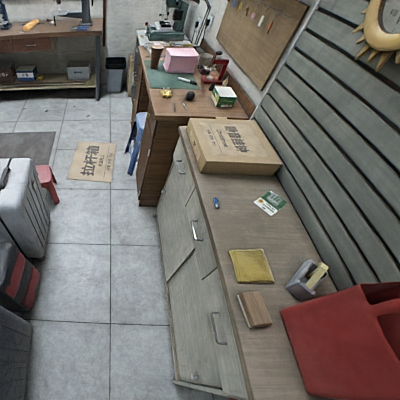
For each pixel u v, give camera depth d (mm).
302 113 761
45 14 2397
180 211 1175
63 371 1240
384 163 514
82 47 2675
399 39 437
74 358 1275
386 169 510
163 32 1927
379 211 527
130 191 1944
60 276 1550
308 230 743
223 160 857
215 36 1491
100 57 2763
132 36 2544
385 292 442
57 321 1390
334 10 619
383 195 517
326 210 676
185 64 1392
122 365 1245
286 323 578
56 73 2958
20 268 1204
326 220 676
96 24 2263
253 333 582
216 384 758
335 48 633
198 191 873
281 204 812
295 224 763
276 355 550
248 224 771
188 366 1015
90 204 1883
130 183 1996
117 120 2550
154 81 1376
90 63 2831
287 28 851
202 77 1373
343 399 420
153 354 1268
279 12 888
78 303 1446
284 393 505
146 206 1847
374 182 538
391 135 497
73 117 2620
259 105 995
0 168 1199
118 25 2458
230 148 895
